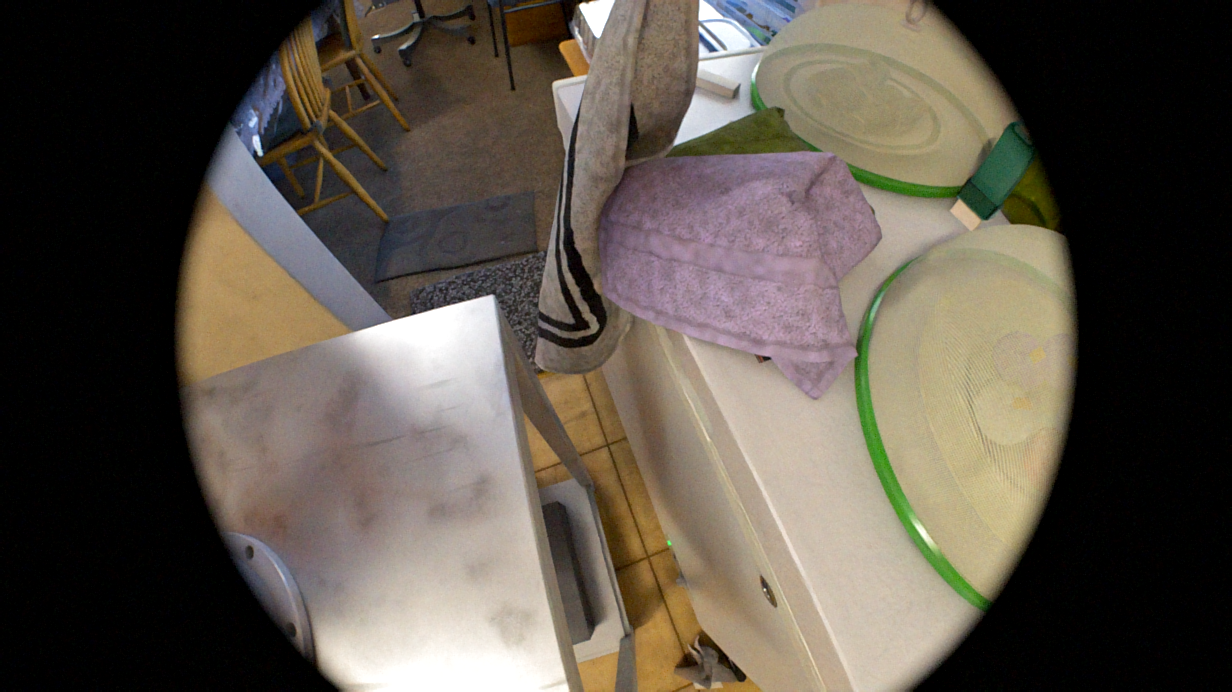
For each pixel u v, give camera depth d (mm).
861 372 260
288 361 259
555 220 369
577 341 448
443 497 217
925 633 191
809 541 221
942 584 204
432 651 179
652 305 306
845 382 269
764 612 318
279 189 1686
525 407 415
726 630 530
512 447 231
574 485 909
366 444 231
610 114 262
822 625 203
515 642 182
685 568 757
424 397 246
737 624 443
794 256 243
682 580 812
